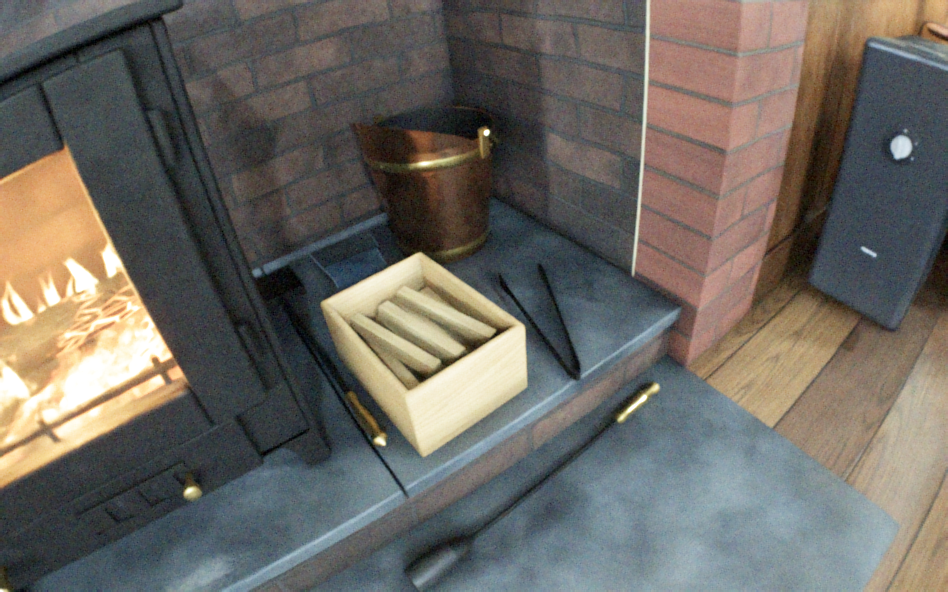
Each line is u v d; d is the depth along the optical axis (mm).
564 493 789
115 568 579
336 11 987
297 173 1120
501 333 764
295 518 647
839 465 742
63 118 307
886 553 599
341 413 792
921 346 910
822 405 847
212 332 471
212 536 626
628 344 850
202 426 510
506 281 1020
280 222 1152
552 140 1024
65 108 305
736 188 759
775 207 936
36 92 285
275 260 1179
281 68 983
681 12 643
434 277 871
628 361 910
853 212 851
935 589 526
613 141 884
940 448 712
